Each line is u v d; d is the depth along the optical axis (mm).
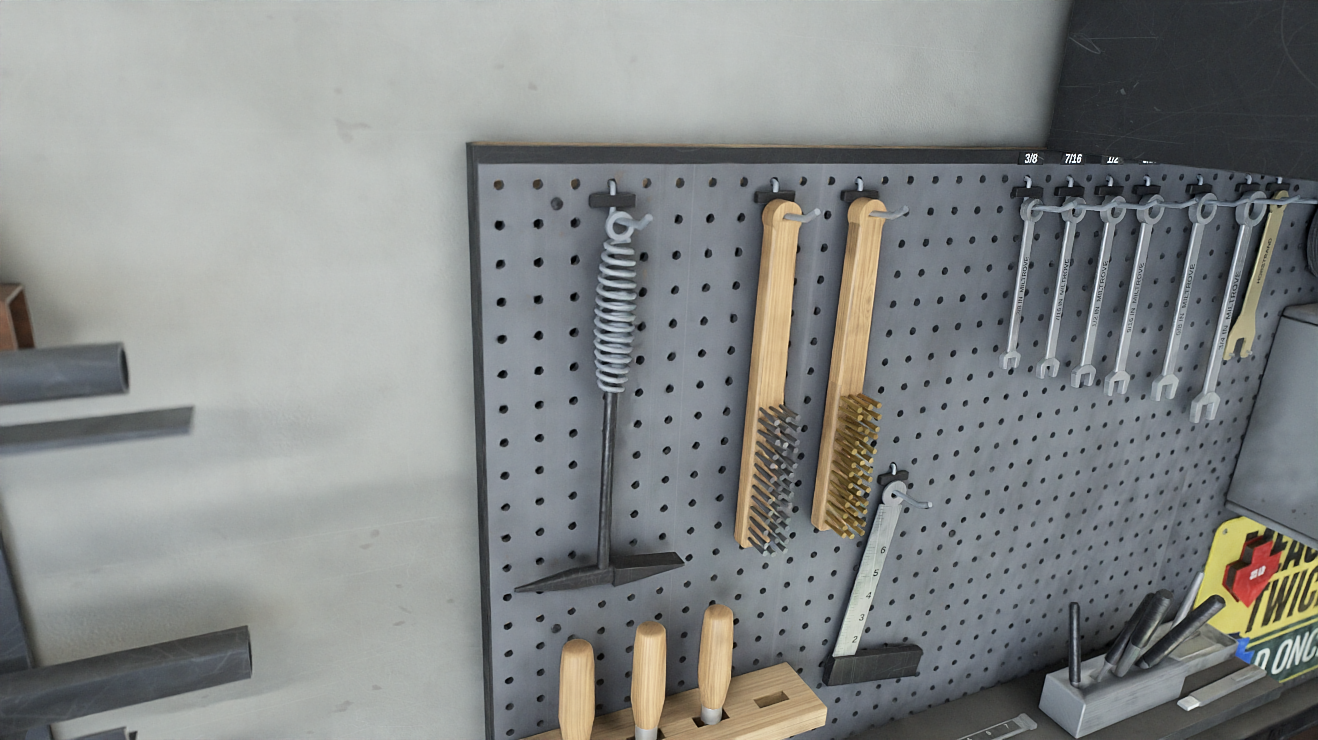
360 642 610
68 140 442
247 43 462
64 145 442
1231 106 573
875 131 657
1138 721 897
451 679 653
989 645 912
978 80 684
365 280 529
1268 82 551
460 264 552
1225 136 579
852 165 634
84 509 503
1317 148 529
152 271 478
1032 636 942
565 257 560
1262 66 553
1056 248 757
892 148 648
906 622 838
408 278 540
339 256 518
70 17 426
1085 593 959
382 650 619
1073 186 739
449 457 593
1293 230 904
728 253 613
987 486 824
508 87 529
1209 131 588
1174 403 913
